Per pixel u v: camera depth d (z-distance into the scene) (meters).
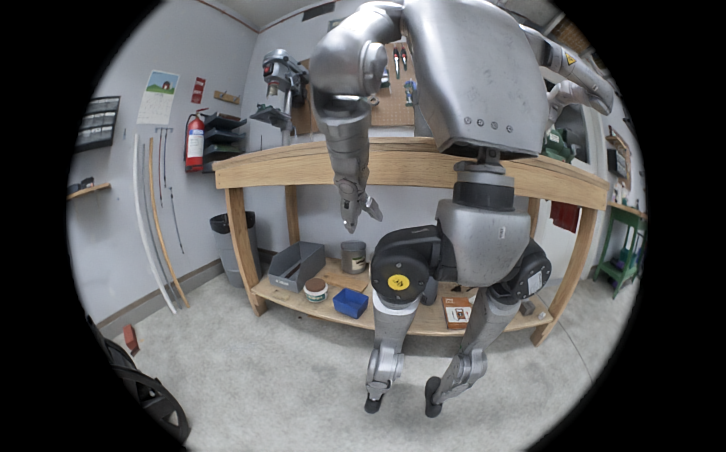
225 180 0.593
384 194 1.062
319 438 0.220
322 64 0.115
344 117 0.167
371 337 0.753
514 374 0.319
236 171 0.562
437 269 0.212
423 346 0.661
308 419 0.299
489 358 0.476
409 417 0.305
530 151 0.125
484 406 0.243
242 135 1.169
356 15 0.111
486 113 0.129
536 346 0.383
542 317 0.387
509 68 0.097
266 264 1.475
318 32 0.883
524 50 0.074
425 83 0.149
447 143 0.186
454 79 0.128
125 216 0.378
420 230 0.241
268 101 1.142
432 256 0.211
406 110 0.886
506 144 0.132
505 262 0.158
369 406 0.351
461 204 0.194
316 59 0.113
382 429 0.267
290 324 0.811
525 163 0.301
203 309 0.741
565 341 0.271
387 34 0.136
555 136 0.362
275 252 1.420
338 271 1.036
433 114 0.182
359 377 0.518
